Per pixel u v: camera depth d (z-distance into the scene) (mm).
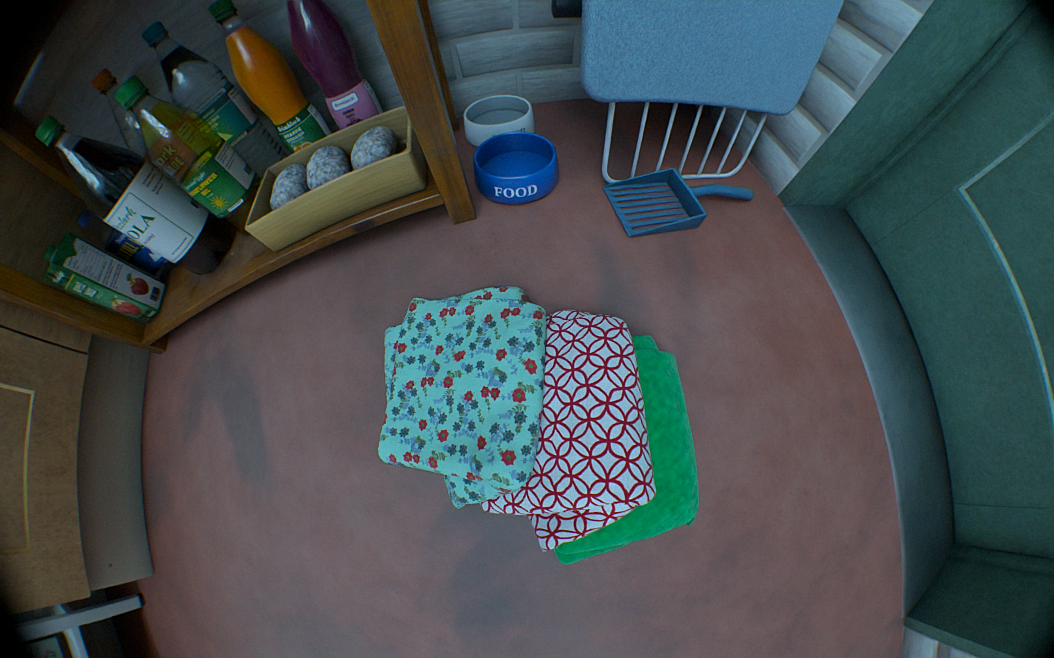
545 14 288
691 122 449
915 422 248
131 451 210
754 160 401
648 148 410
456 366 262
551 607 217
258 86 183
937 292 232
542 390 237
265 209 258
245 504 233
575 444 210
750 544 228
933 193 192
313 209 254
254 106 248
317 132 298
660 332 306
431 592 219
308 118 272
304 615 193
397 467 261
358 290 326
